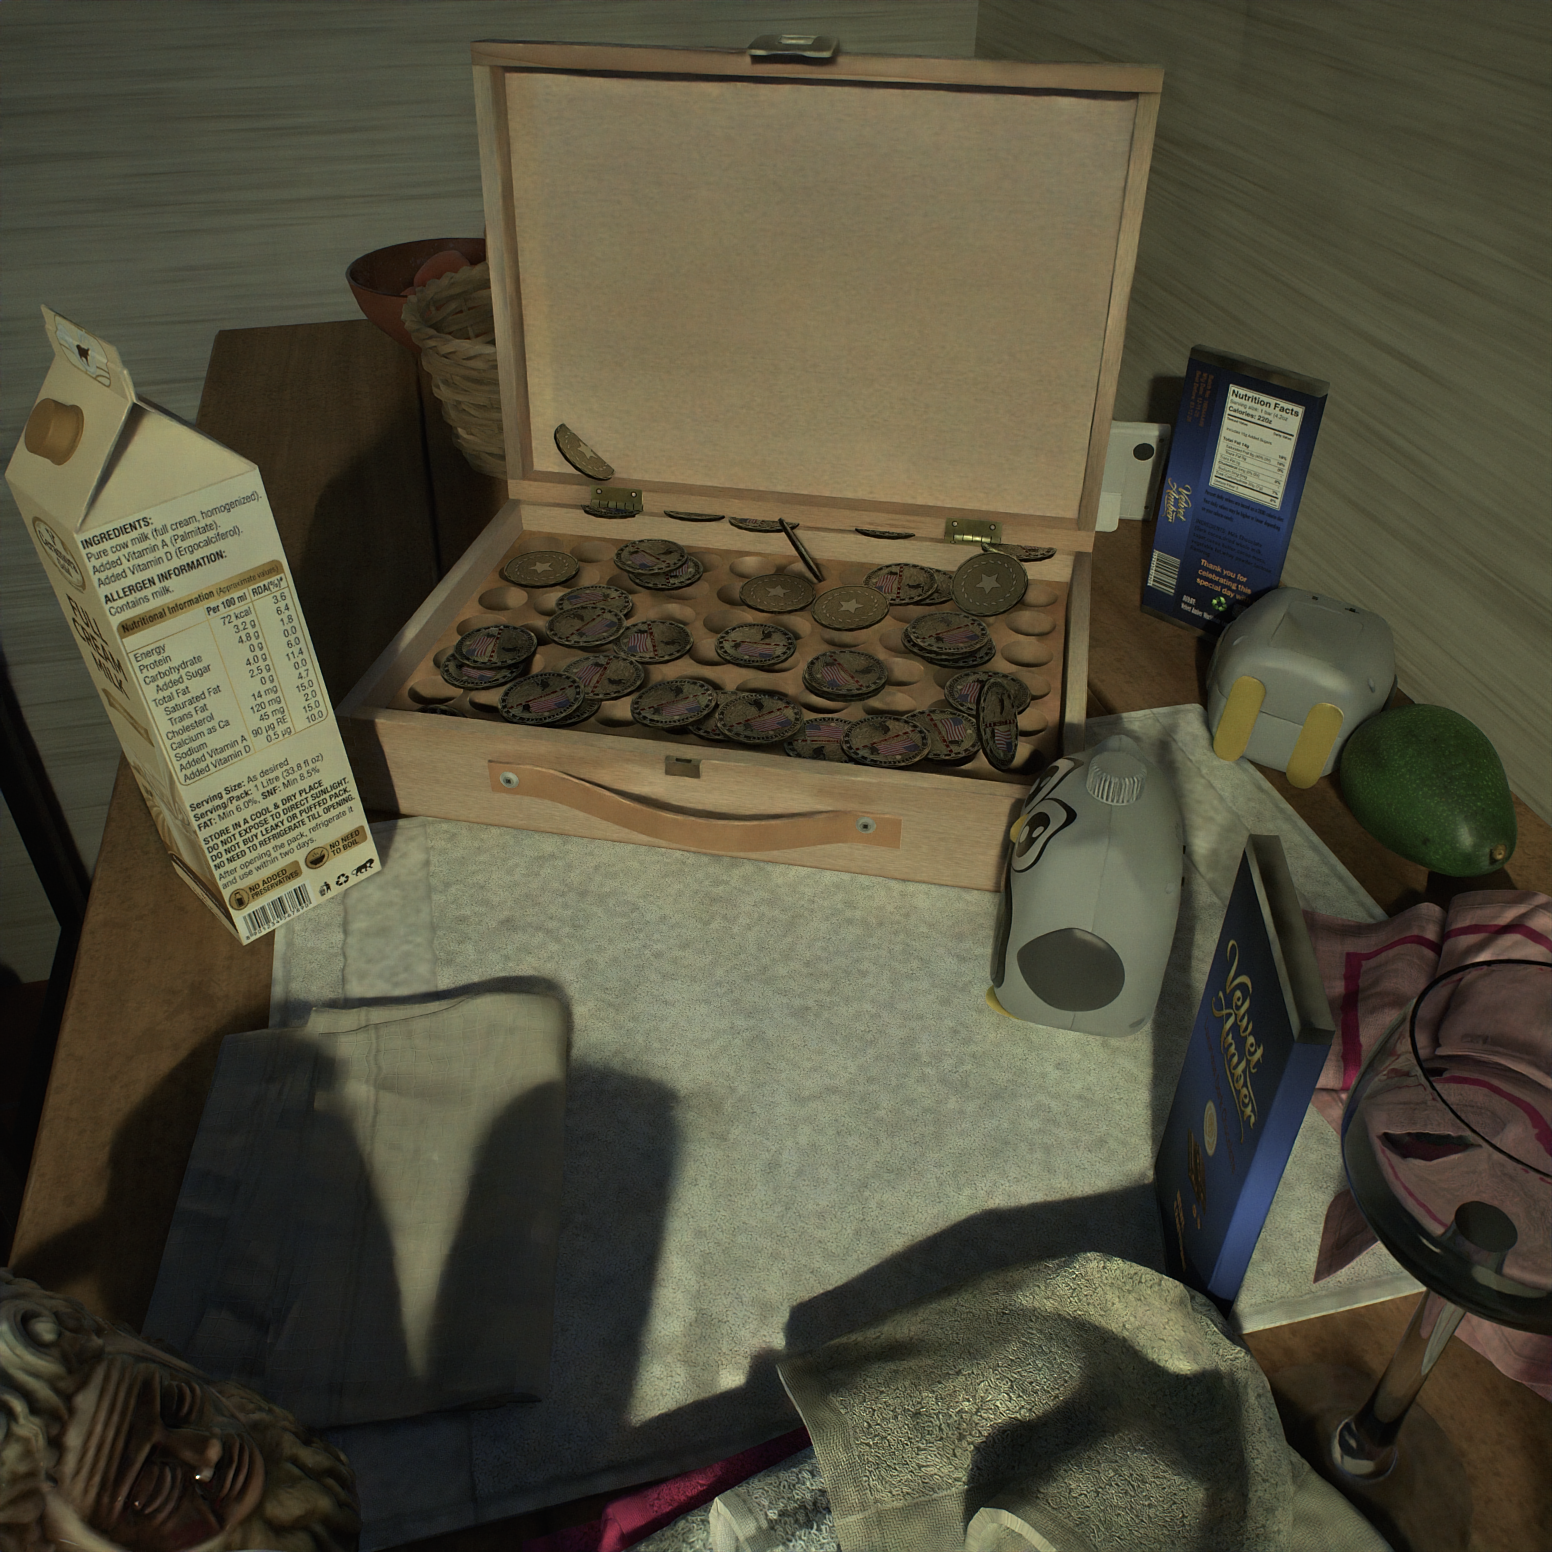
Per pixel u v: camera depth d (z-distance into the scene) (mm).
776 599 780
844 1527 364
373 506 969
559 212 776
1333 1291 480
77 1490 315
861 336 779
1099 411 754
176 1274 479
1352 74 783
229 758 567
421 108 1206
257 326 1281
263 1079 547
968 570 786
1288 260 868
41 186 1169
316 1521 364
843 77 693
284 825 601
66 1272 485
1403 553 802
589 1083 552
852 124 722
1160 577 835
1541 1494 426
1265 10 852
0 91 1121
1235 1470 376
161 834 638
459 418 978
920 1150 527
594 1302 475
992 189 725
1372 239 787
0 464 1298
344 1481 382
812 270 765
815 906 637
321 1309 462
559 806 665
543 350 820
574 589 788
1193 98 945
